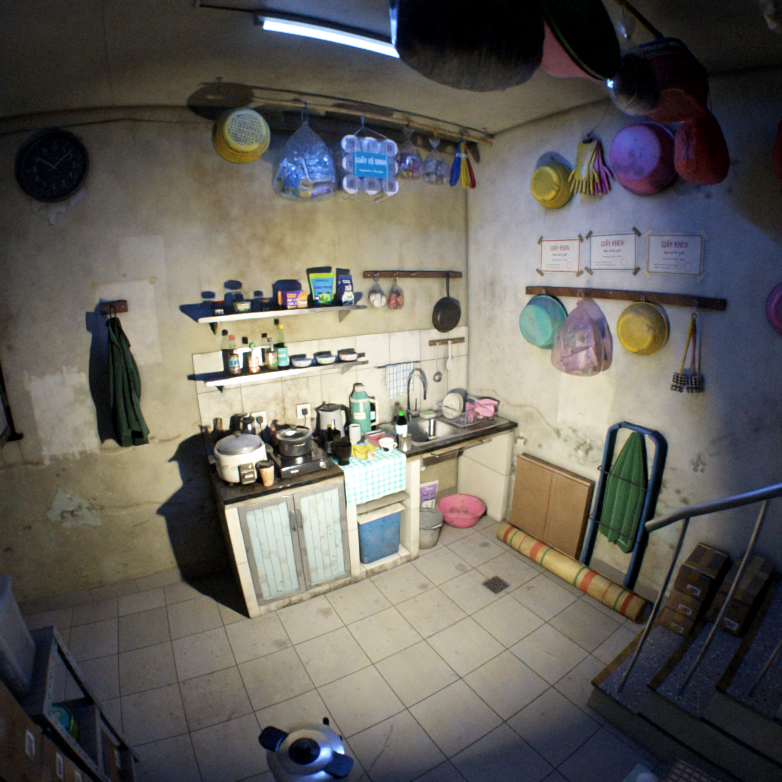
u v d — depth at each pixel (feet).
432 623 6.630
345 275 7.717
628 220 5.867
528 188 7.505
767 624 3.500
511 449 9.214
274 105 6.223
